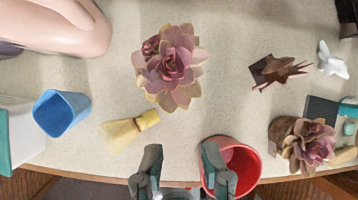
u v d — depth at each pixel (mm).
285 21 335
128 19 304
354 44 365
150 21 309
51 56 295
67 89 306
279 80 273
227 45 328
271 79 302
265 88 280
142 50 220
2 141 193
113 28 303
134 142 331
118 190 1271
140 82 246
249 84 342
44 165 316
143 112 326
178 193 819
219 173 91
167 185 348
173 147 340
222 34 325
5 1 113
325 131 266
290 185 699
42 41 186
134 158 334
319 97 350
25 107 244
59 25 187
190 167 348
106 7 297
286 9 333
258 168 266
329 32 351
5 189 476
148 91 223
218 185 87
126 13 302
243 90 342
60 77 302
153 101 248
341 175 518
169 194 815
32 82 296
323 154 247
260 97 347
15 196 535
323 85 364
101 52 287
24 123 238
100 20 229
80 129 317
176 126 336
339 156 350
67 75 303
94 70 308
